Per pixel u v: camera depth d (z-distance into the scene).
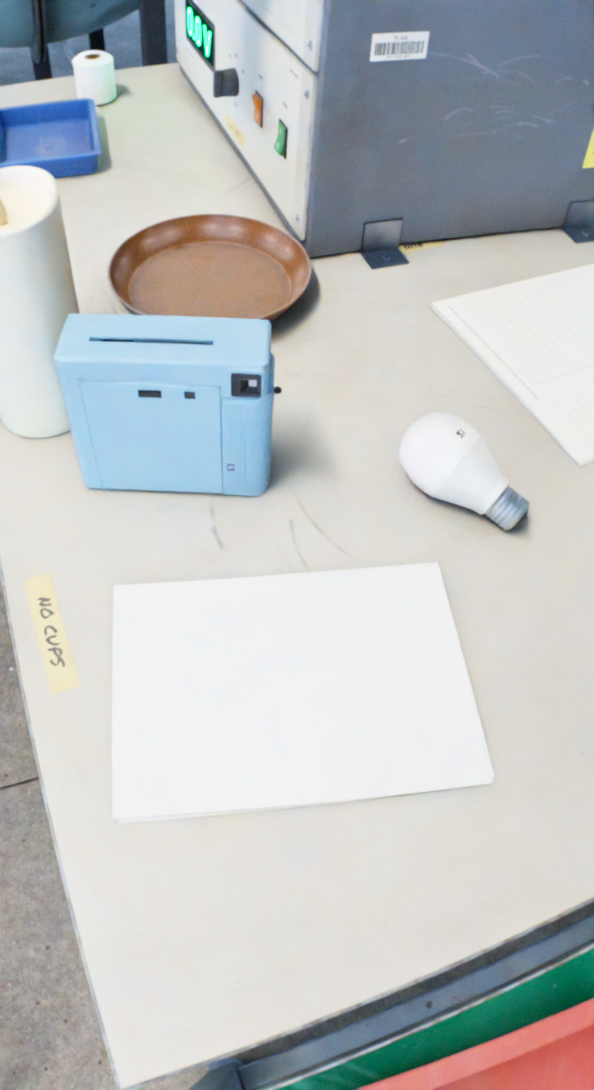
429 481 0.505
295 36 0.560
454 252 0.723
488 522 0.528
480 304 0.670
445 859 0.393
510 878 0.388
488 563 0.507
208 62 0.797
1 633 1.289
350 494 0.534
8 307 0.447
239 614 0.466
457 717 0.436
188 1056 0.328
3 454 0.534
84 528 0.502
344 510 0.525
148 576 0.483
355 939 0.366
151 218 0.725
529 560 0.511
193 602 0.469
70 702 0.430
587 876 0.390
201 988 0.347
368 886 0.382
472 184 0.684
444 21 0.541
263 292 0.652
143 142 0.822
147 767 0.407
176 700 0.431
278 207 0.724
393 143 0.620
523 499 0.509
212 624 0.461
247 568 0.492
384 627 0.468
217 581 0.479
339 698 0.439
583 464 0.565
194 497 0.523
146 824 0.393
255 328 0.447
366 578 0.488
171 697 0.432
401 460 0.518
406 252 0.715
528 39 0.575
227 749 0.416
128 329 0.440
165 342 0.466
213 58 0.776
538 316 0.667
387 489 0.539
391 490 0.538
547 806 0.413
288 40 0.575
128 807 0.393
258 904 0.373
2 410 0.530
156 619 0.460
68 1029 0.941
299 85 0.581
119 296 0.602
